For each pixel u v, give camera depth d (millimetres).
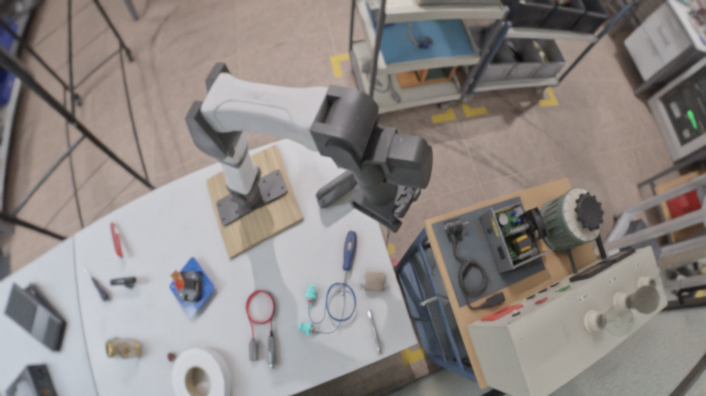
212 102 318
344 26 1698
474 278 830
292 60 1559
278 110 331
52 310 442
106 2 1084
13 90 658
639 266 725
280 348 719
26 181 802
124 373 545
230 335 681
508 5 1229
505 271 862
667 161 2486
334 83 1621
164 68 1274
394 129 398
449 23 1378
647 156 2383
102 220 572
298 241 777
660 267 2193
